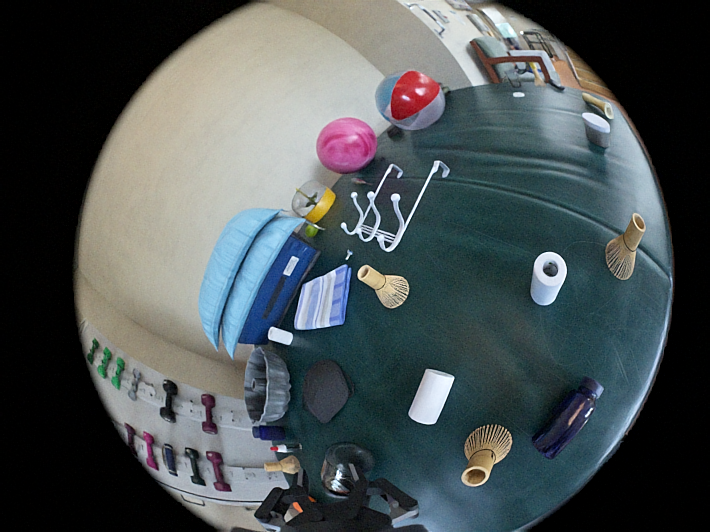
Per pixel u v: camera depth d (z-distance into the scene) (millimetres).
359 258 512
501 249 266
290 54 543
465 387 214
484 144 383
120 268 436
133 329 557
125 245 445
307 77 741
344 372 365
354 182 761
